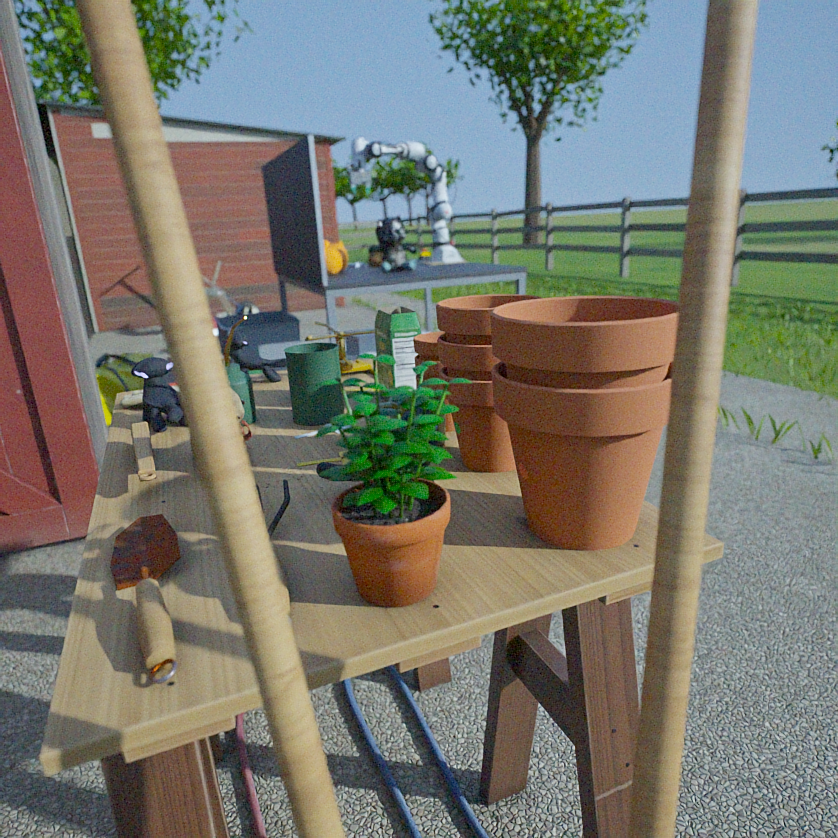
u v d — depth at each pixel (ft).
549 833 3.850
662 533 1.331
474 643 2.031
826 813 3.876
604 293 27.770
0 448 7.304
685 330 1.287
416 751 4.500
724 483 8.530
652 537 2.299
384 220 12.402
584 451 2.047
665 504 1.325
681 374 1.294
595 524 2.180
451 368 2.868
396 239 12.410
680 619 1.314
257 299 27.563
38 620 6.315
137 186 1.132
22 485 7.420
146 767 2.056
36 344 7.082
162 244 1.145
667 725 1.332
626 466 2.087
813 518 7.462
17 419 7.293
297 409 3.823
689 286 1.280
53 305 7.046
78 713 1.602
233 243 26.577
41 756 1.477
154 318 26.157
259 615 1.223
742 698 4.813
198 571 2.243
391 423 1.749
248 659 1.768
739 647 5.367
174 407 3.781
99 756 1.531
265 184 14.270
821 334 17.749
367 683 5.193
